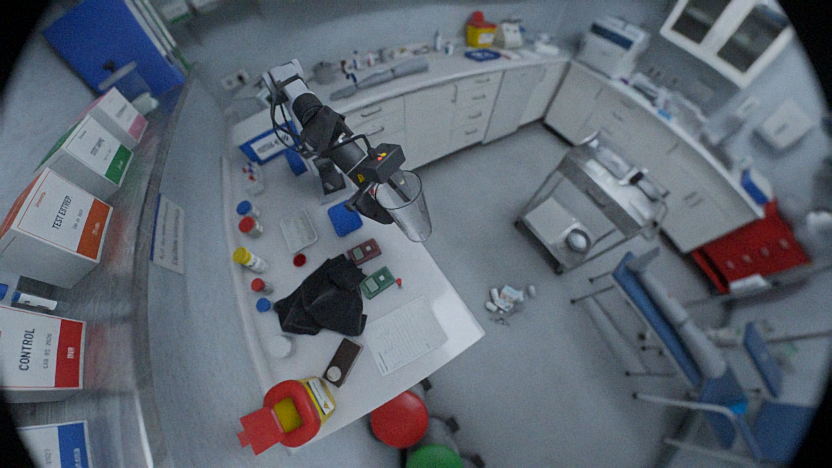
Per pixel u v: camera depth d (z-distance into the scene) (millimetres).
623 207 842
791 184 656
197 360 319
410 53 1427
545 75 1701
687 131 1118
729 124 960
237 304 535
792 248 631
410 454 784
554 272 1546
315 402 387
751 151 877
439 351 533
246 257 535
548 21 1717
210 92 945
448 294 602
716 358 633
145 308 131
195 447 212
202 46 739
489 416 1128
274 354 470
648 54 1266
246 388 401
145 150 223
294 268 639
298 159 791
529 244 1658
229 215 705
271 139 789
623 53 1186
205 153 715
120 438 72
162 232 367
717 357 634
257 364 467
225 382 355
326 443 527
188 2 551
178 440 196
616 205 873
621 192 885
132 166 208
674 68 1143
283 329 516
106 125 182
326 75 1155
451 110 1536
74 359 84
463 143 1974
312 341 542
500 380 1226
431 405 1172
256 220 724
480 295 1483
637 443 931
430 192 1895
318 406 386
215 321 426
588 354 1258
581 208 1826
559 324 1368
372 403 475
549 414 1105
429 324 563
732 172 943
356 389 490
